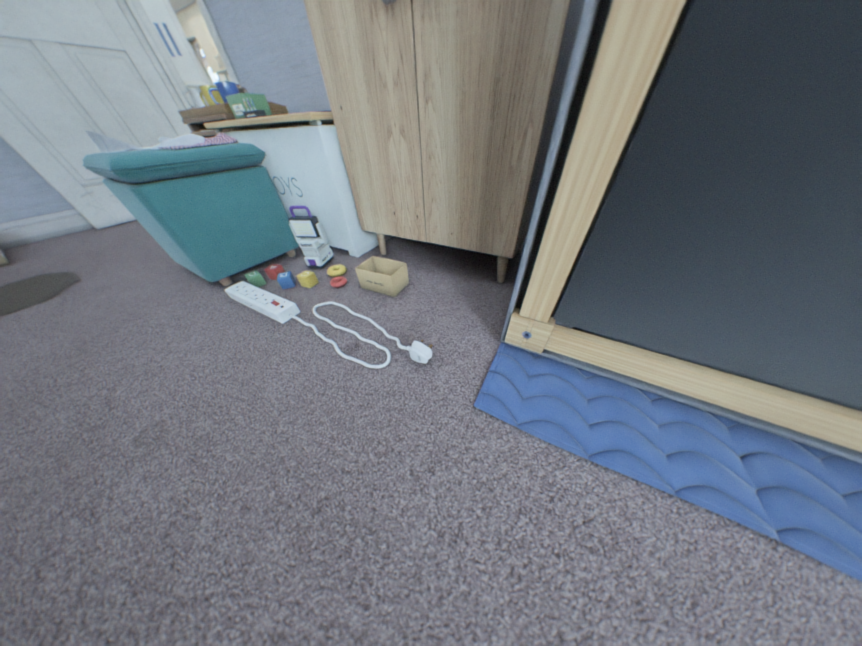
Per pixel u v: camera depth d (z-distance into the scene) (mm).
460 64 450
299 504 338
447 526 314
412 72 496
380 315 670
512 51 406
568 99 258
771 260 271
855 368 292
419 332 610
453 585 272
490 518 318
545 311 447
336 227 909
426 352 507
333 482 358
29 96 1121
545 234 359
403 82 515
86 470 379
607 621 247
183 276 901
